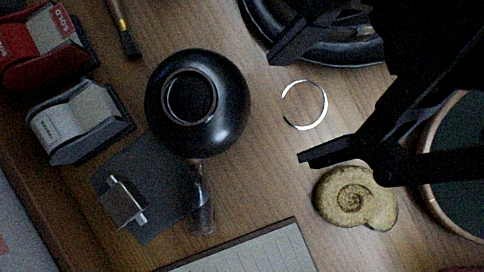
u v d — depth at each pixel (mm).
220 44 332
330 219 323
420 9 101
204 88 258
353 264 343
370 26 278
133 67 349
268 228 348
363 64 300
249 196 350
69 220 351
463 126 284
